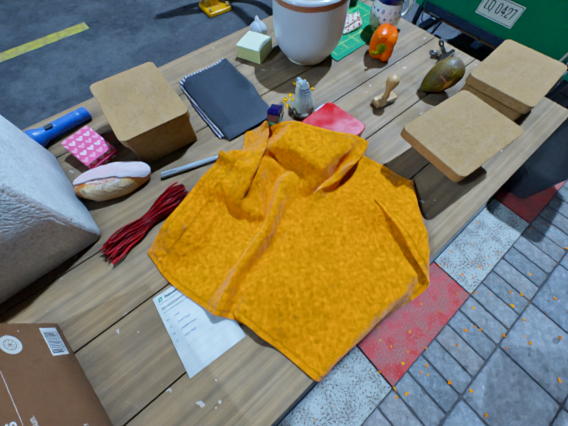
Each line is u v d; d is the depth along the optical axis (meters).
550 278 1.214
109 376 0.381
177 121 0.501
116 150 0.550
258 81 0.668
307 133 0.506
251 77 0.674
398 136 0.587
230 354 0.394
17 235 0.357
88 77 1.825
